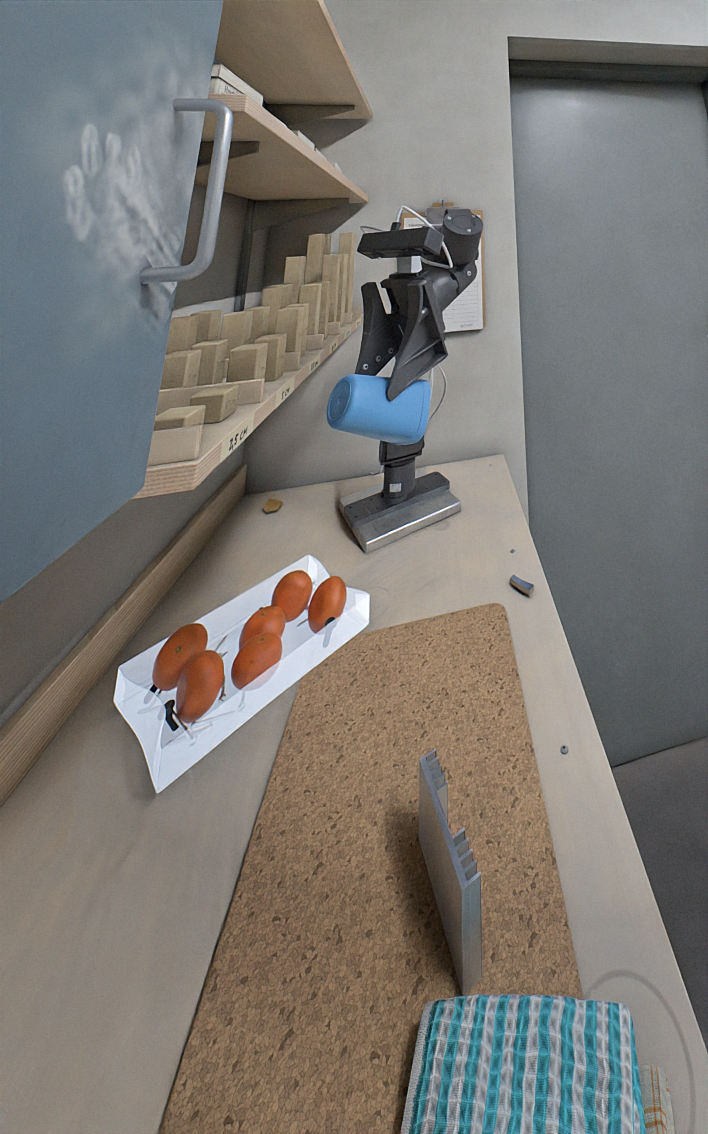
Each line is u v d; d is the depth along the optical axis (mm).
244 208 982
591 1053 261
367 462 1028
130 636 594
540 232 1554
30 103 204
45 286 212
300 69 891
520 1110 247
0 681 434
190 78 337
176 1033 289
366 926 327
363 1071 269
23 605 457
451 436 1078
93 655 529
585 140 1693
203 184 768
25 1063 281
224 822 396
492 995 284
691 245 1660
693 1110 254
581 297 1519
